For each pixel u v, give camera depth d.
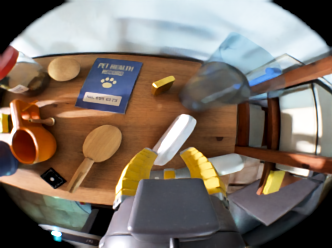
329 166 0.136
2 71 0.095
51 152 0.185
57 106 0.221
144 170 0.123
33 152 0.181
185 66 0.280
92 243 0.194
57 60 0.169
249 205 0.589
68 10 0.101
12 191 0.668
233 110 0.293
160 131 0.257
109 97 0.238
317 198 0.499
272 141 0.337
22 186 0.178
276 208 0.460
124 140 0.243
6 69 0.100
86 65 0.238
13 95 0.195
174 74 0.273
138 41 0.222
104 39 0.205
